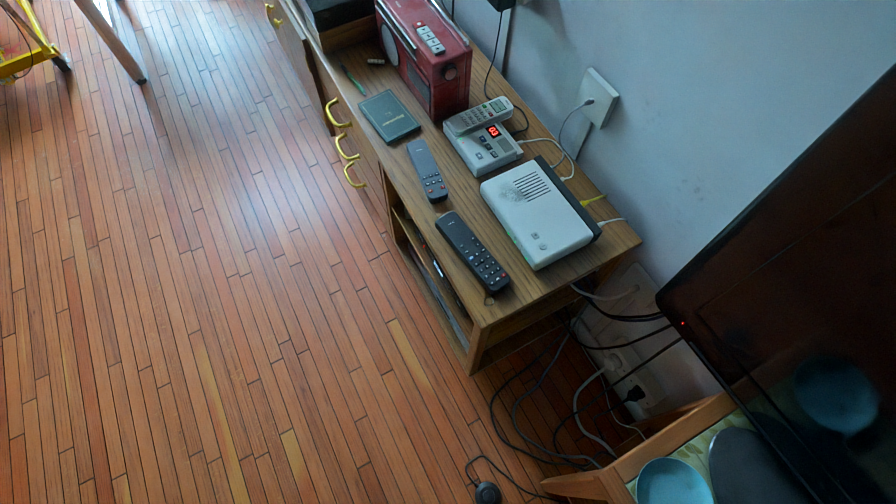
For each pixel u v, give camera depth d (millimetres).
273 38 2011
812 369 536
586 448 1215
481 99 1065
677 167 754
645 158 811
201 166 1679
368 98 1054
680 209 787
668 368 1023
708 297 642
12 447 1233
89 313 1413
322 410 1269
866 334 452
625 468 724
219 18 2081
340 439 1233
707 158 693
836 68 494
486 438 1230
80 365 1336
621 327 1133
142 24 2067
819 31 493
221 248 1515
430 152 966
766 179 621
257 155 1700
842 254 436
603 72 816
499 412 1261
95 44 2007
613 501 703
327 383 1304
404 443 1227
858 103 367
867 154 373
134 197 1617
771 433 656
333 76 1107
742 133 624
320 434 1240
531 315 1030
